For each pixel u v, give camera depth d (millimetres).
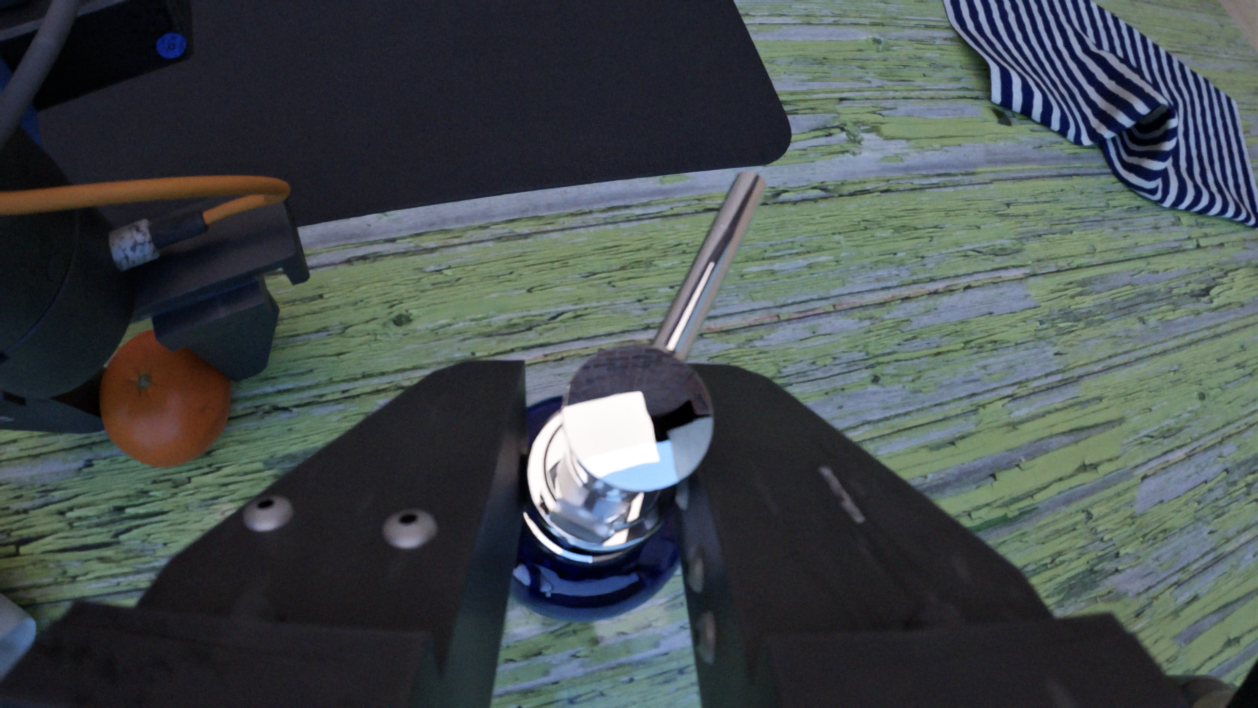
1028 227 363
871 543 75
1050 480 308
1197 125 442
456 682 61
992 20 429
